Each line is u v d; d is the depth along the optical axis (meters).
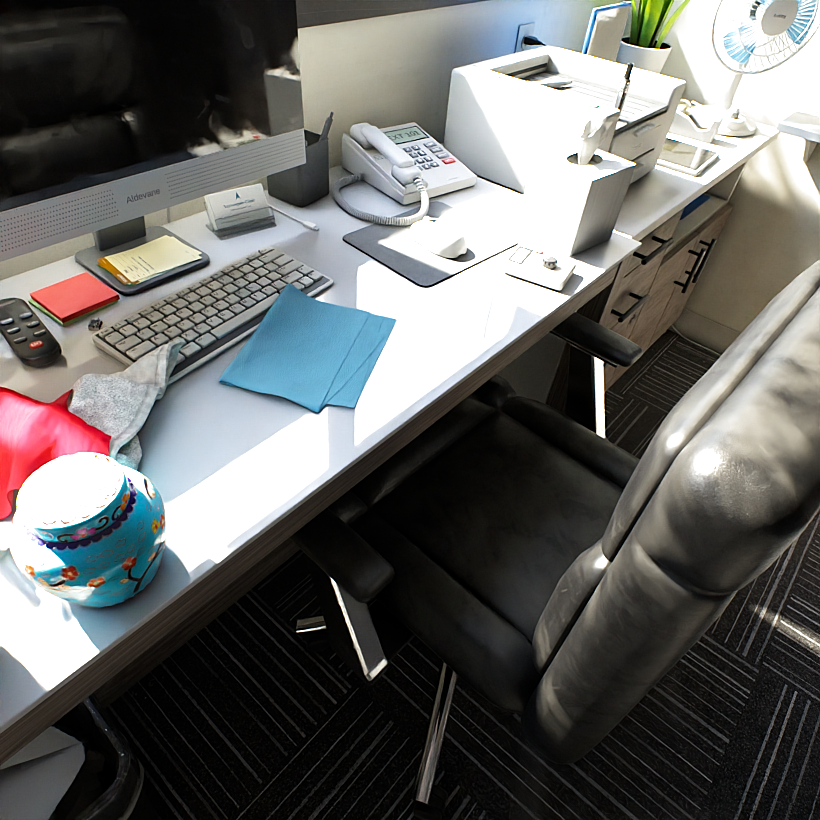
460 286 0.858
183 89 0.715
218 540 0.524
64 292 0.752
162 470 0.575
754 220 1.790
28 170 0.632
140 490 0.454
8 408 0.595
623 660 0.483
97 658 0.448
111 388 0.601
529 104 1.066
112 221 0.728
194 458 0.589
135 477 0.464
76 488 0.420
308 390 0.665
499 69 1.176
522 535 0.810
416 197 1.038
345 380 0.685
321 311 0.780
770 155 1.680
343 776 1.049
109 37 0.628
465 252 0.918
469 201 1.067
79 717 0.940
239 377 0.666
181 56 0.694
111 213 0.723
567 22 1.558
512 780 1.064
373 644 0.739
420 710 1.139
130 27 0.639
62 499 0.413
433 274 0.870
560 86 1.209
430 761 0.983
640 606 0.438
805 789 1.090
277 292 0.796
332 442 0.618
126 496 0.434
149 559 0.453
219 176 0.811
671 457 0.396
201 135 0.761
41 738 0.736
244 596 1.280
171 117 0.720
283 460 0.596
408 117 1.281
